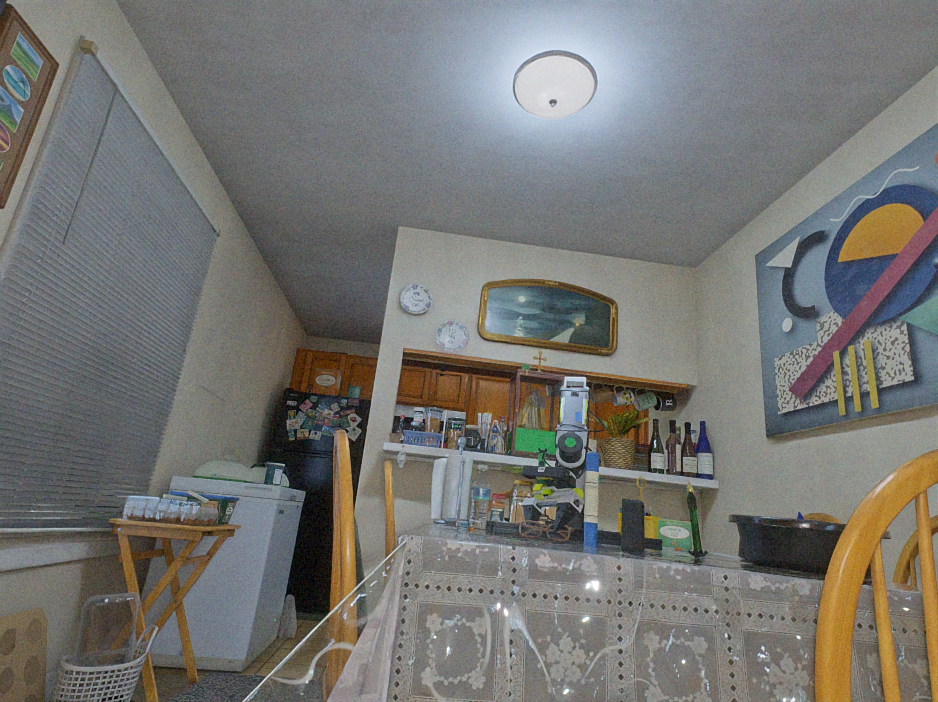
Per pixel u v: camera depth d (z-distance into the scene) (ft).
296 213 10.784
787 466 7.798
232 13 6.511
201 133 8.712
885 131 6.875
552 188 9.131
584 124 7.636
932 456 2.233
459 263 10.751
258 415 14.184
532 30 6.293
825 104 6.933
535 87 6.756
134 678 6.507
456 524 6.706
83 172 6.080
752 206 9.088
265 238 11.960
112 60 6.589
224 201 10.296
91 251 6.361
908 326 6.038
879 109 6.942
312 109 7.907
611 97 7.125
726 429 9.411
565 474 4.247
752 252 9.327
